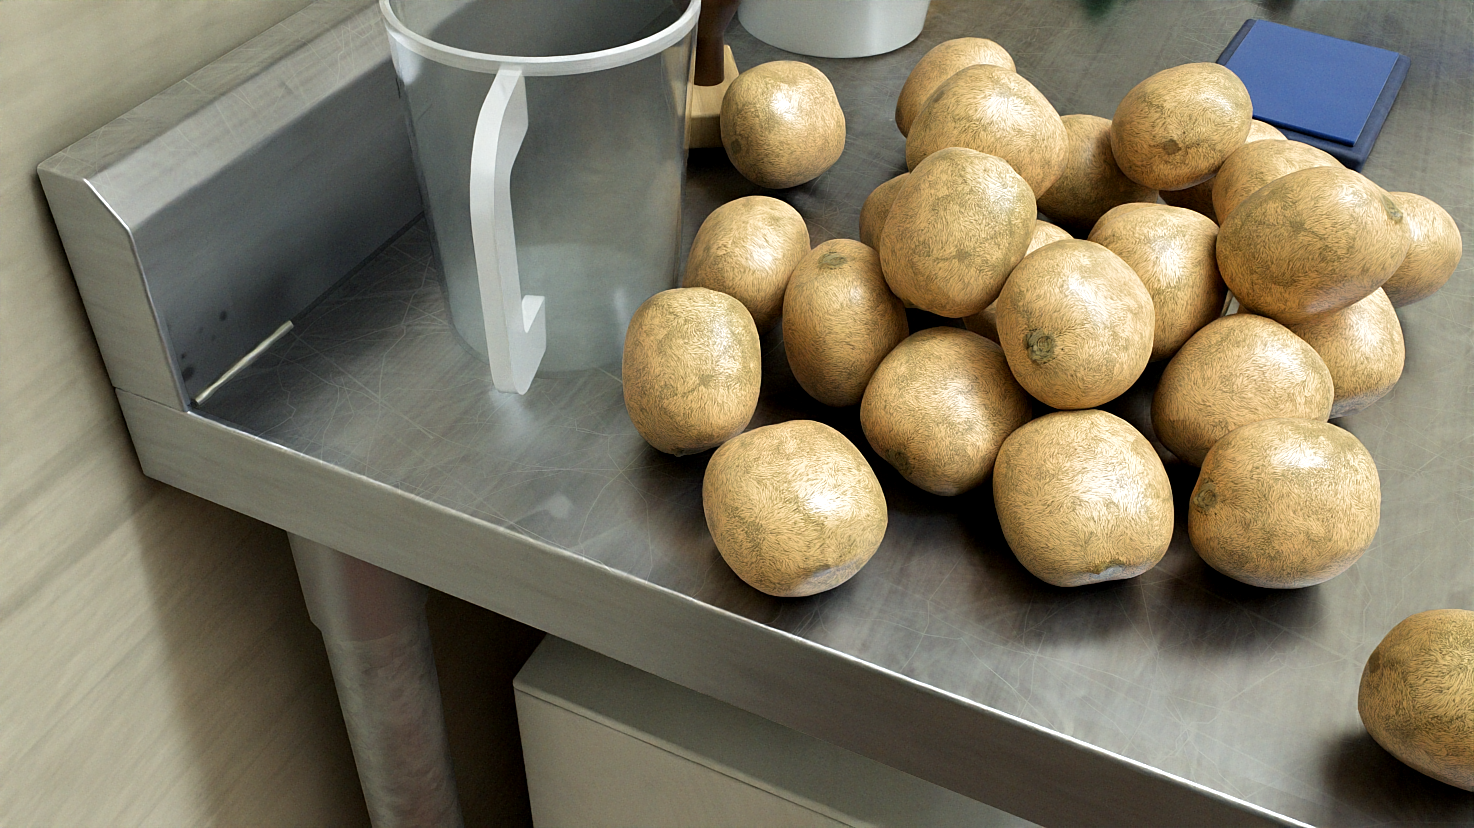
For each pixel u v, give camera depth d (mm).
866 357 406
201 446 430
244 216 422
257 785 586
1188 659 358
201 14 425
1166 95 451
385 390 433
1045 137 422
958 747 358
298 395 431
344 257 476
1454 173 556
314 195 450
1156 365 454
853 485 354
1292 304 387
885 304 405
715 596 372
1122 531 354
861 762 562
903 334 416
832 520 348
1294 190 377
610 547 385
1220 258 394
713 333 382
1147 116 453
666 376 383
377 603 502
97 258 393
